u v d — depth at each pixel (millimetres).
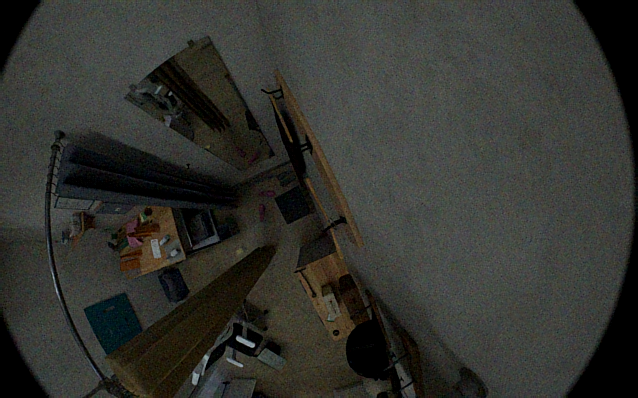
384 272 295
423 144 96
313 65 202
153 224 1055
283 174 1923
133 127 407
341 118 215
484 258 61
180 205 875
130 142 454
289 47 246
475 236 68
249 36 368
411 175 125
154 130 512
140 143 509
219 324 512
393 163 145
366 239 347
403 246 183
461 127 59
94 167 284
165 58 272
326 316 1026
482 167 54
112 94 220
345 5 73
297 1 117
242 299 811
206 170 1182
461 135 61
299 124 463
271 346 1581
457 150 68
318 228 1900
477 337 55
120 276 955
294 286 1805
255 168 1690
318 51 163
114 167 385
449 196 87
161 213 1082
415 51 58
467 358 58
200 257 1836
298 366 1603
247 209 1926
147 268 1007
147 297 1206
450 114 62
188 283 1776
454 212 86
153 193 683
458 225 84
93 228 629
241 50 413
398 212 171
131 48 157
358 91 141
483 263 62
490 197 53
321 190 760
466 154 62
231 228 1674
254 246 1868
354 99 157
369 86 121
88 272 531
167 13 144
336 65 149
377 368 197
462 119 56
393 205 177
